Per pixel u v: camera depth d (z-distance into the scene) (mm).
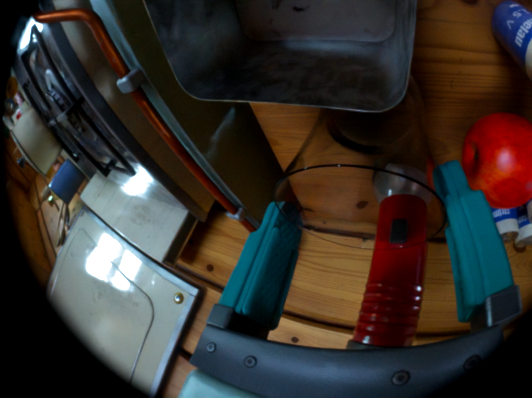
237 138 235
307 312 252
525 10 56
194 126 181
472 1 84
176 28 92
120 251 377
